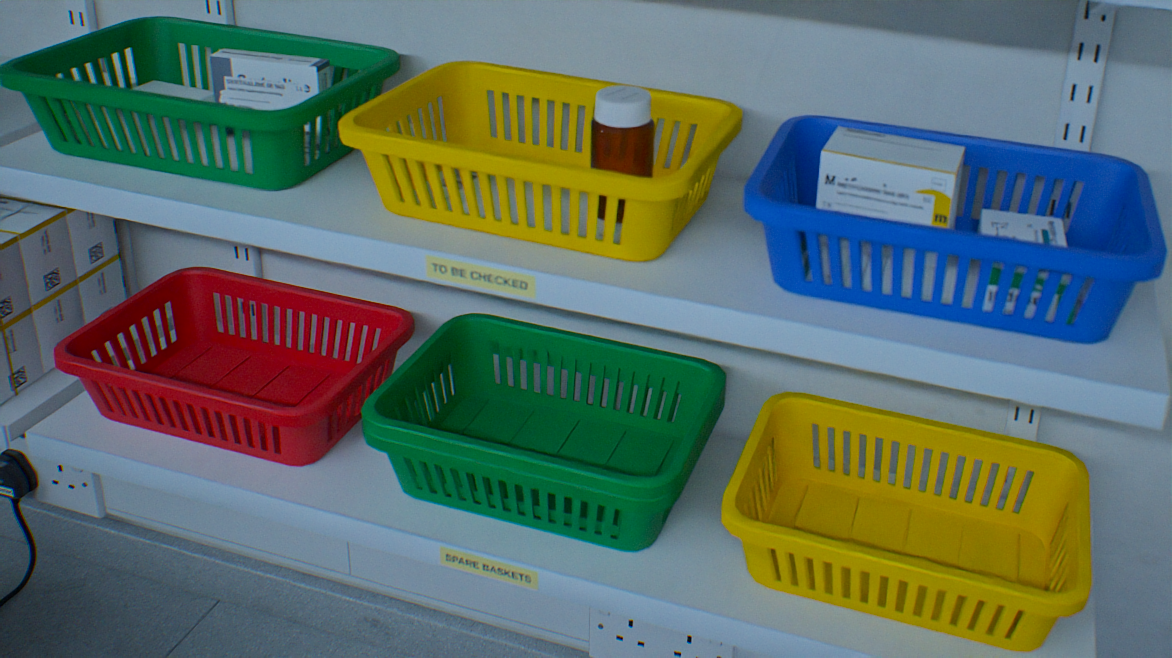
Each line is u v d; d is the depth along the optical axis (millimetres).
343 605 1244
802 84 909
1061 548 859
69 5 1077
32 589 1302
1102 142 857
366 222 826
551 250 802
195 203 837
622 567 871
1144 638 995
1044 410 947
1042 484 921
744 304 746
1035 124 867
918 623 825
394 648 1245
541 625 1135
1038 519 924
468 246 800
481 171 773
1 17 1122
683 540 902
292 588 1258
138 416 982
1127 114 845
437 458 874
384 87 1023
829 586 861
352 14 1006
